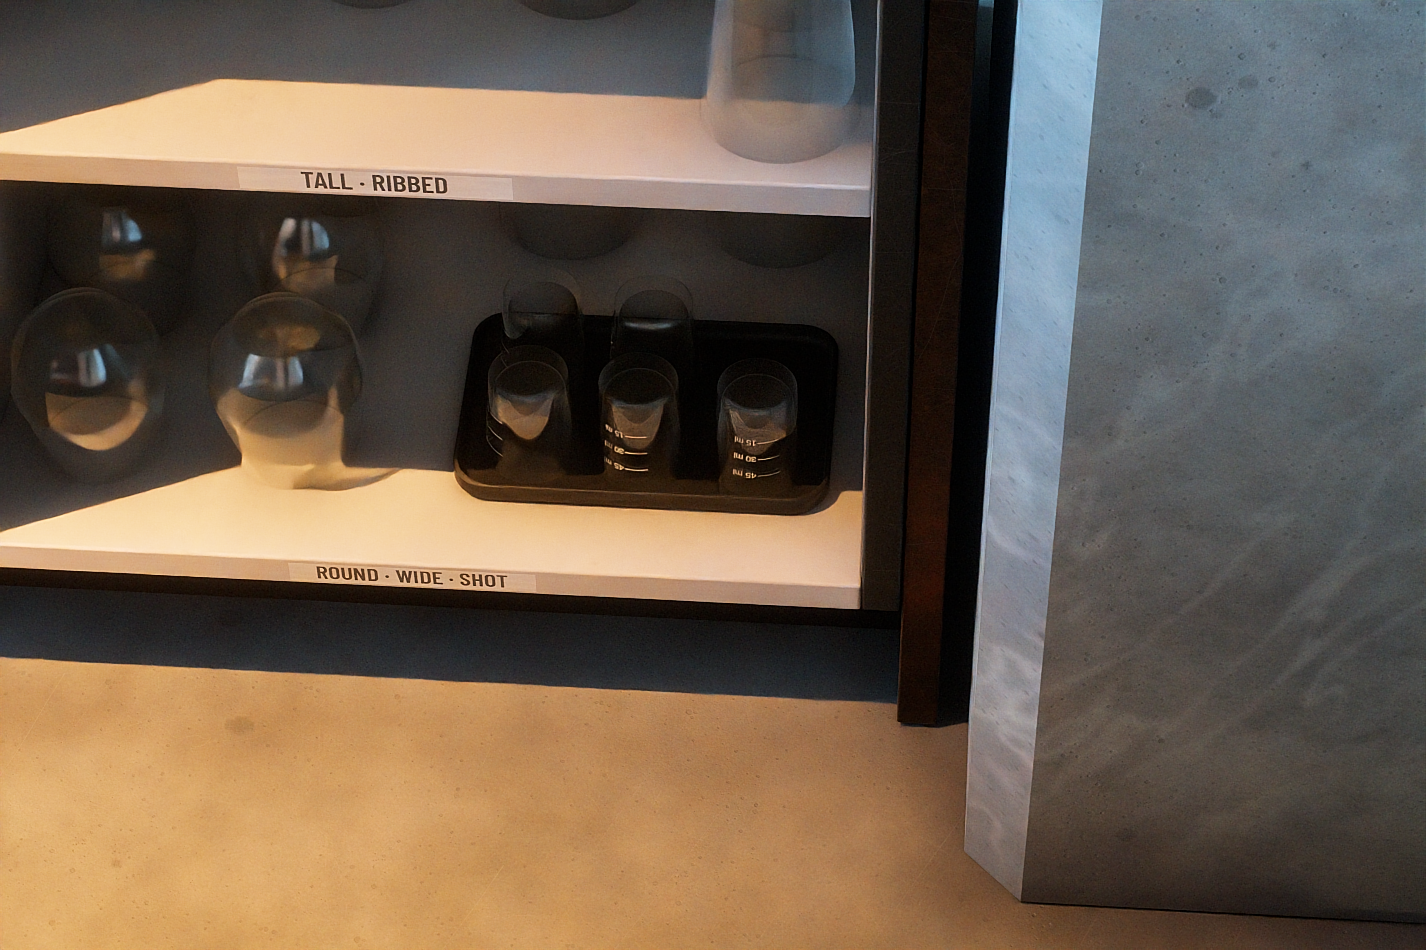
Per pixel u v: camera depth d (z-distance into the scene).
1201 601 1.702
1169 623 1.716
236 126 1.725
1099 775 1.807
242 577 1.915
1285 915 1.884
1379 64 1.449
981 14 2.360
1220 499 1.648
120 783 1.952
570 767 1.956
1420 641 1.712
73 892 1.905
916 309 1.731
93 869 1.915
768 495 1.920
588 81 1.743
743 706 1.983
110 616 2.030
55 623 2.027
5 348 1.967
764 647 2.010
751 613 2.016
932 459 1.809
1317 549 1.669
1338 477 1.631
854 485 1.930
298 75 1.749
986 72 2.323
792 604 1.898
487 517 1.918
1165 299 1.556
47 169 1.722
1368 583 1.684
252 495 1.930
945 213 1.682
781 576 1.888
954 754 1.959
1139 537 1.672
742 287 2.029
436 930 1.887
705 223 2.063
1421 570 1.674
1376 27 1.434
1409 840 1.828
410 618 2.027
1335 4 1.427
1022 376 1.626
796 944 1.878
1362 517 1.650
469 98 1.736
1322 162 1.490
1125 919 1.886
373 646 2.014
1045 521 1.675
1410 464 1.622
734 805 1.938
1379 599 1.692
